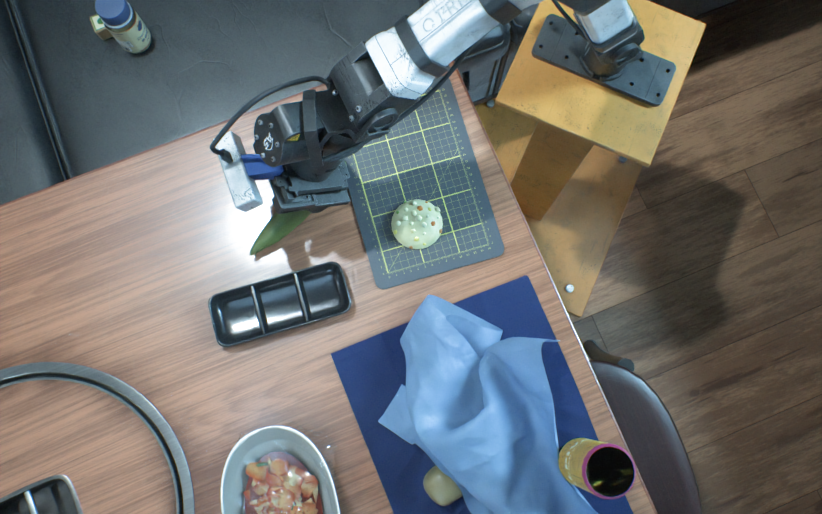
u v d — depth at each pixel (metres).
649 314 1.763
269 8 1.402
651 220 1.808
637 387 1.275
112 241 1.035
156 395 0.994
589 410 0.994
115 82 1.372
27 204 1.044
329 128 0.807
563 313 1.019
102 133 1.355
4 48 1.391
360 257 1.032
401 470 0.977
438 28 0.733
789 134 1.852
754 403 1.724
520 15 1.417
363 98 0.783
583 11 0.816
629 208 1.813
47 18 1.398
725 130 1.853
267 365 1.003
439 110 1.072
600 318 1.761
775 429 1.713
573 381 1.000
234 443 0.983
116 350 1.006
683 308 1.766
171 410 0.991
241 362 1.004
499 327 1.013
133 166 1.056
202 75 1.377
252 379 0.999
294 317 1.010
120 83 1.371
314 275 1.019
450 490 0.936
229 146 0.877
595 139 1.083
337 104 0.826
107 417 0.989
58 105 1.371
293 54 1.385
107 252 1.032
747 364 1.742
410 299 1.021
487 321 1.014
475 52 1.412
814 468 1.697
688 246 1.796
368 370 1.002
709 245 1.796
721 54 1.893
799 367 1.741
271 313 1.011
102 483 0.973
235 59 1.382
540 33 1.104
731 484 1.689
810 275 1.784
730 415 1.719
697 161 1.837
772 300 1.771
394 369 1.001
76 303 1.018
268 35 1.391
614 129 1.086
